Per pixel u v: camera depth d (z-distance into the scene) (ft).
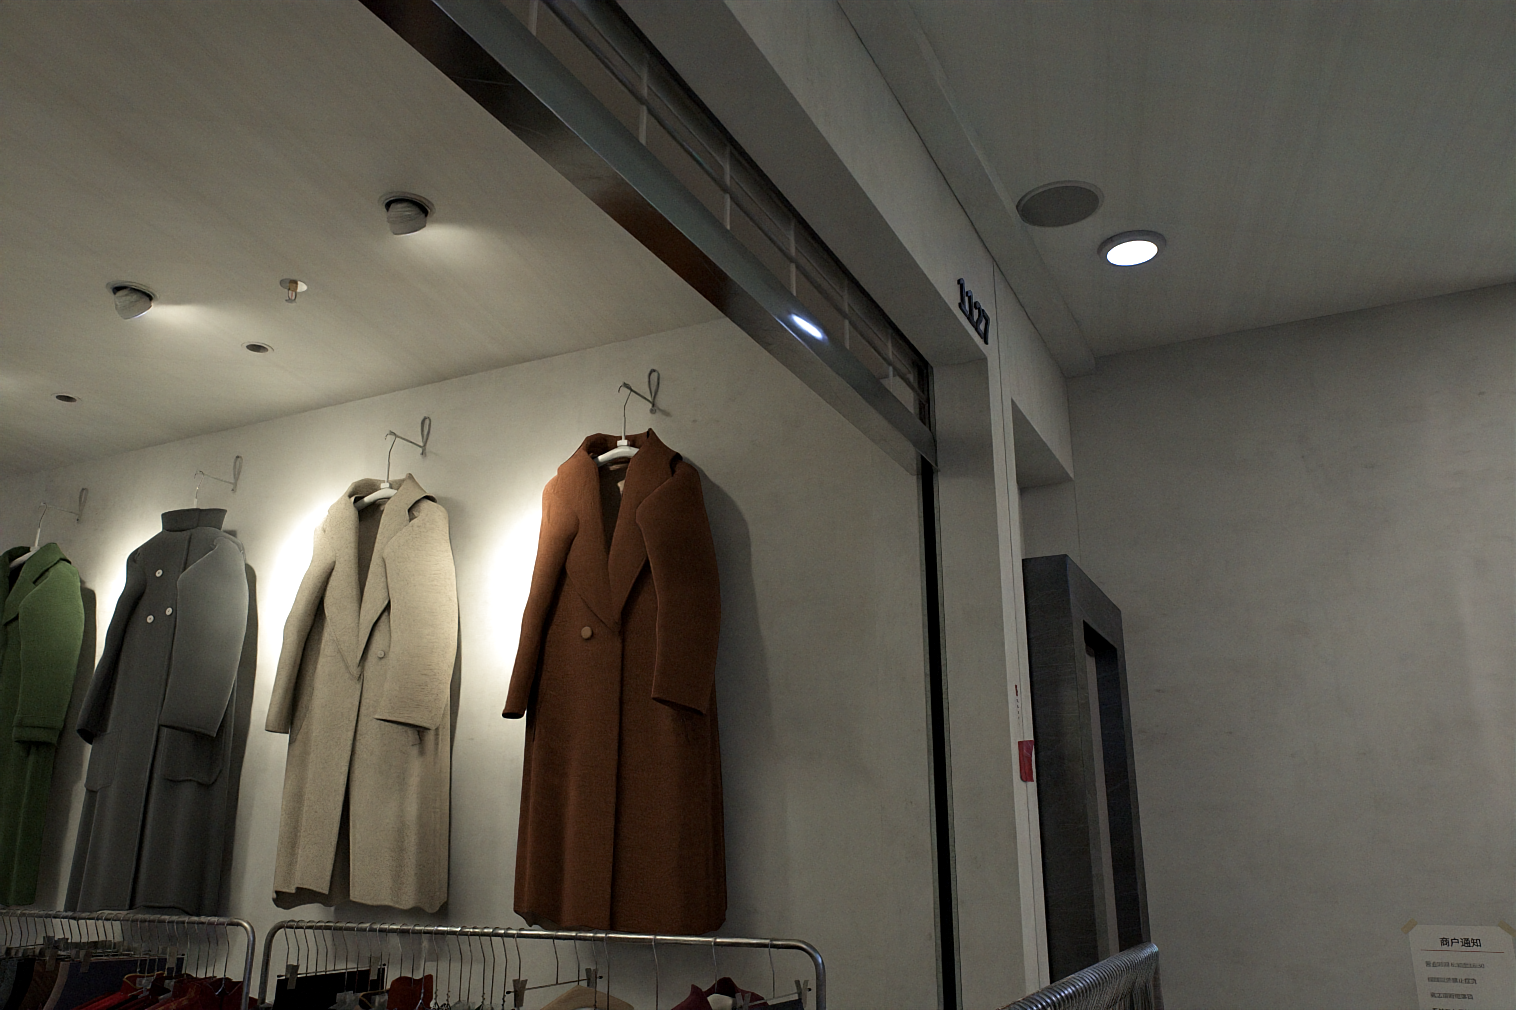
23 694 12.649
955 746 7.958
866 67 6.792
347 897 10.532
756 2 5.362
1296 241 9.289
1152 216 8.930
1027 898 7.657
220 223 9.051
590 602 9.505
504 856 10.160
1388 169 8.315
